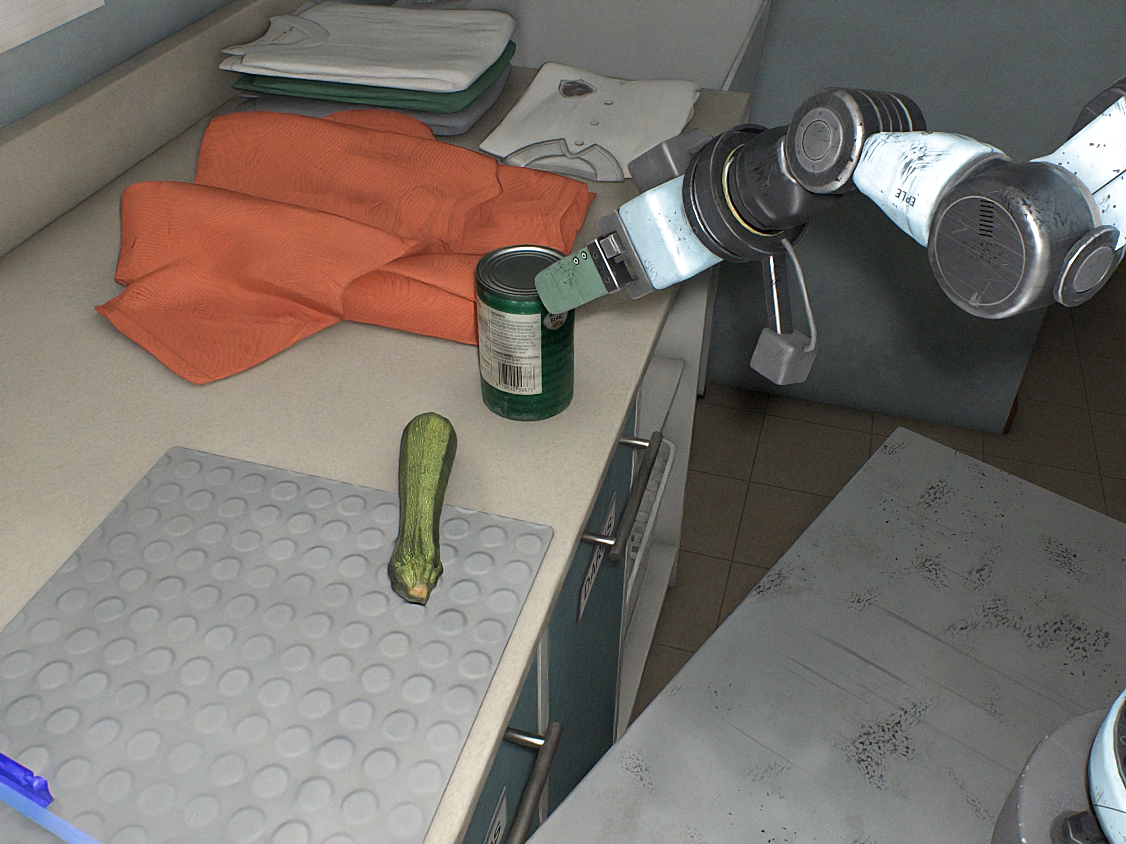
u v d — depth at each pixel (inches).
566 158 44.01
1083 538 24.55
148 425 29.68
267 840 19.73
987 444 85.56
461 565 25.42
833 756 19.81
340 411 30.31
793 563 23.79
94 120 40.22
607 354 32.78
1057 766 17.68
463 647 23.43
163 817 20.08
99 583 24.80
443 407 30.52
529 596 24.77
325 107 46.53
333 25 49.96
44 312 34.27
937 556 24.02
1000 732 20.28
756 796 19.12
